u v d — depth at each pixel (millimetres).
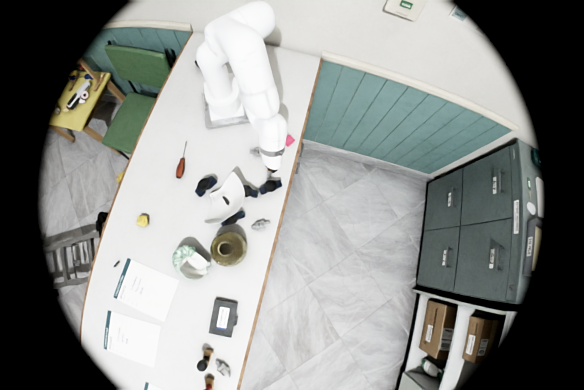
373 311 1616
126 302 690
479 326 1069
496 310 908
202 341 687
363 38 825
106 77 1325
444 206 1534
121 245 729
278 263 1643
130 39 1049
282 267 1639
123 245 730
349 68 983
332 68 1009
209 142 830
